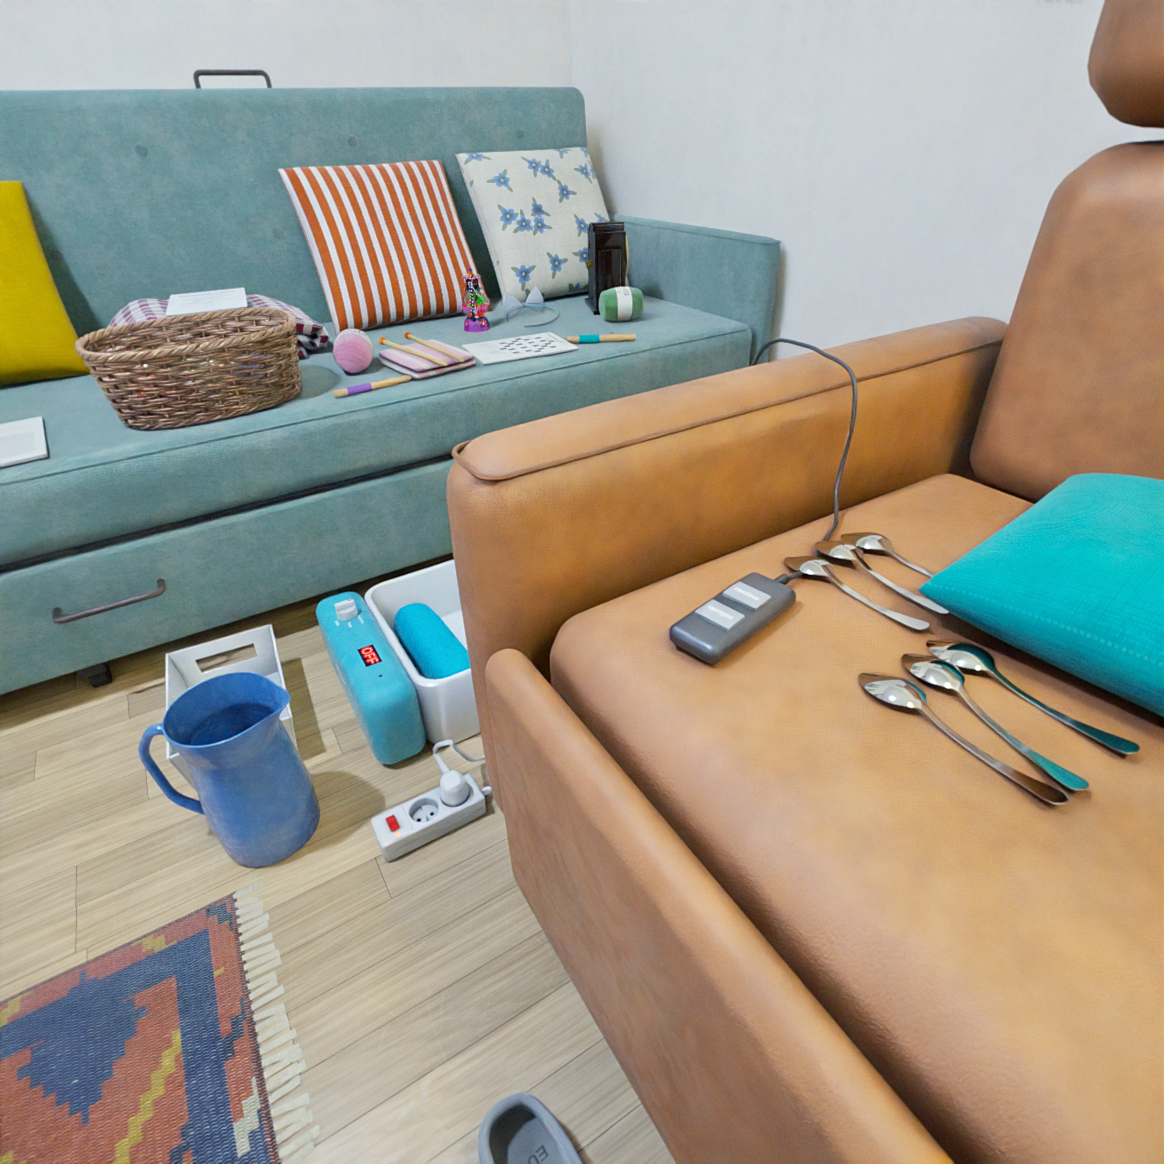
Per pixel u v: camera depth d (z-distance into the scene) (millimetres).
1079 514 543
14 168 1349
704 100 1648
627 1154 656
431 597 1312
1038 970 348
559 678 606
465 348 1445
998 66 1108
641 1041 531
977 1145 319
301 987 792
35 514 1016
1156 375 670
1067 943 358
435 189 1652
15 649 1087
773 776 455
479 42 1889
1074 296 710
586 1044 735
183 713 863
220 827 873
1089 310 702
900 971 361
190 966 811
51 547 1051
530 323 1629
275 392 1180
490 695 613
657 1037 493
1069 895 378
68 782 1054
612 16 1827
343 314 1557
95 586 1105
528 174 1747
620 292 1572
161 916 869
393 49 1795
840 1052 339
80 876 919
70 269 1454
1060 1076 313
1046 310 737
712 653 532
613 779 483
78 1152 666
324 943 834
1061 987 341
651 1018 491
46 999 784
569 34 1998
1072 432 750
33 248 1327
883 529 715
